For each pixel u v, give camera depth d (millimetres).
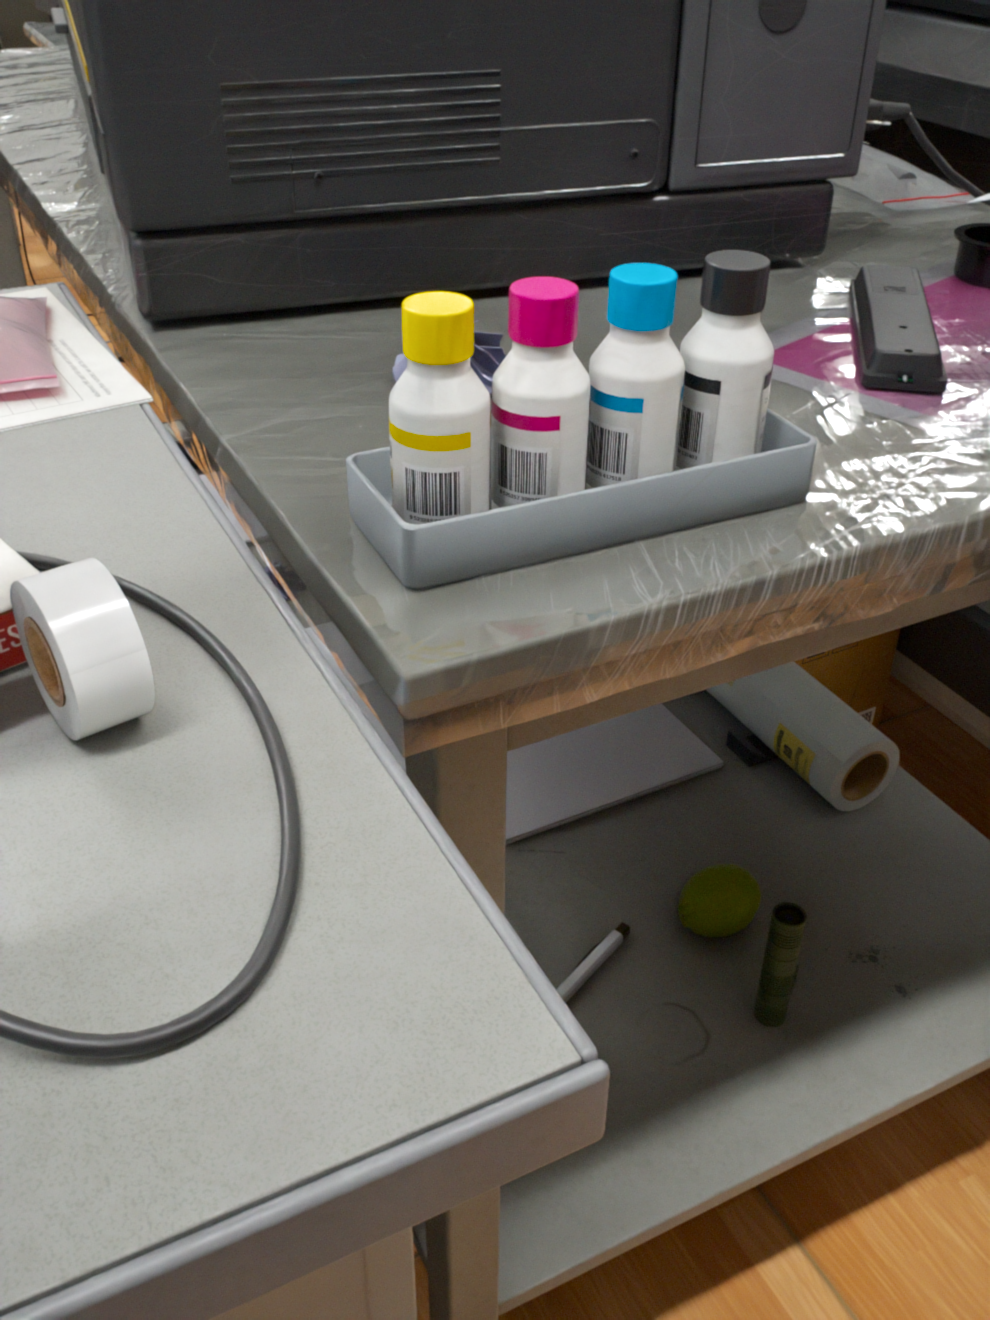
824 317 775
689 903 1037
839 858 1144
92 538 538
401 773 411
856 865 1136
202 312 745
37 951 345
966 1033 982
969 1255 1057
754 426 556
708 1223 1079
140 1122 301
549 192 764
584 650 490
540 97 732
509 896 1101
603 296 806
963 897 1104
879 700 1544
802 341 740
